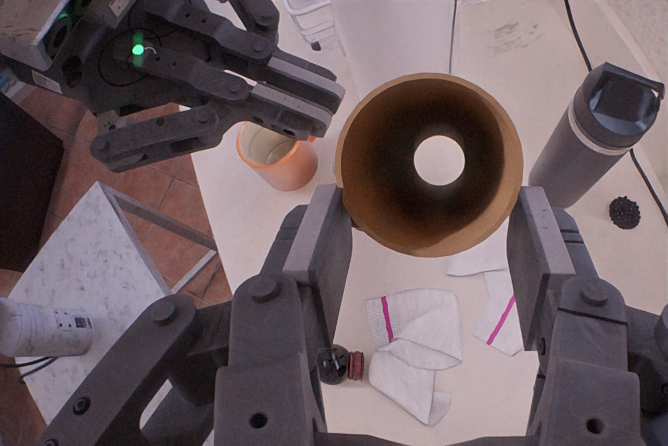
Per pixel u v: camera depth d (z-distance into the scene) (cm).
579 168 41.5
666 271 54.9
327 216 9.6
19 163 120.0
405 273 56.0
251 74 18.5
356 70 44.9
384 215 13.4
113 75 15.2
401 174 24.2
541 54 57.2
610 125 32.7
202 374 7.7
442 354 54.7
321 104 19.4
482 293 55.5
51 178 145.6
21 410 150.2
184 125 16.3
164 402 8.3
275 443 5.0
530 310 9.1
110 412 5.8
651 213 55.4
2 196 114.6
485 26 57.8
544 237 8.9
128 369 6.4
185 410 8.2
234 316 7.3
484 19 57.9
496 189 13.2
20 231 131.6
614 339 6.8
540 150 56.4
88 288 73.4
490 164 16.0
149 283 72.9
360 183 12.6
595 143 35.8
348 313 55.9
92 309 73.1
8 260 126.8
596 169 40.6
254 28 17.2
